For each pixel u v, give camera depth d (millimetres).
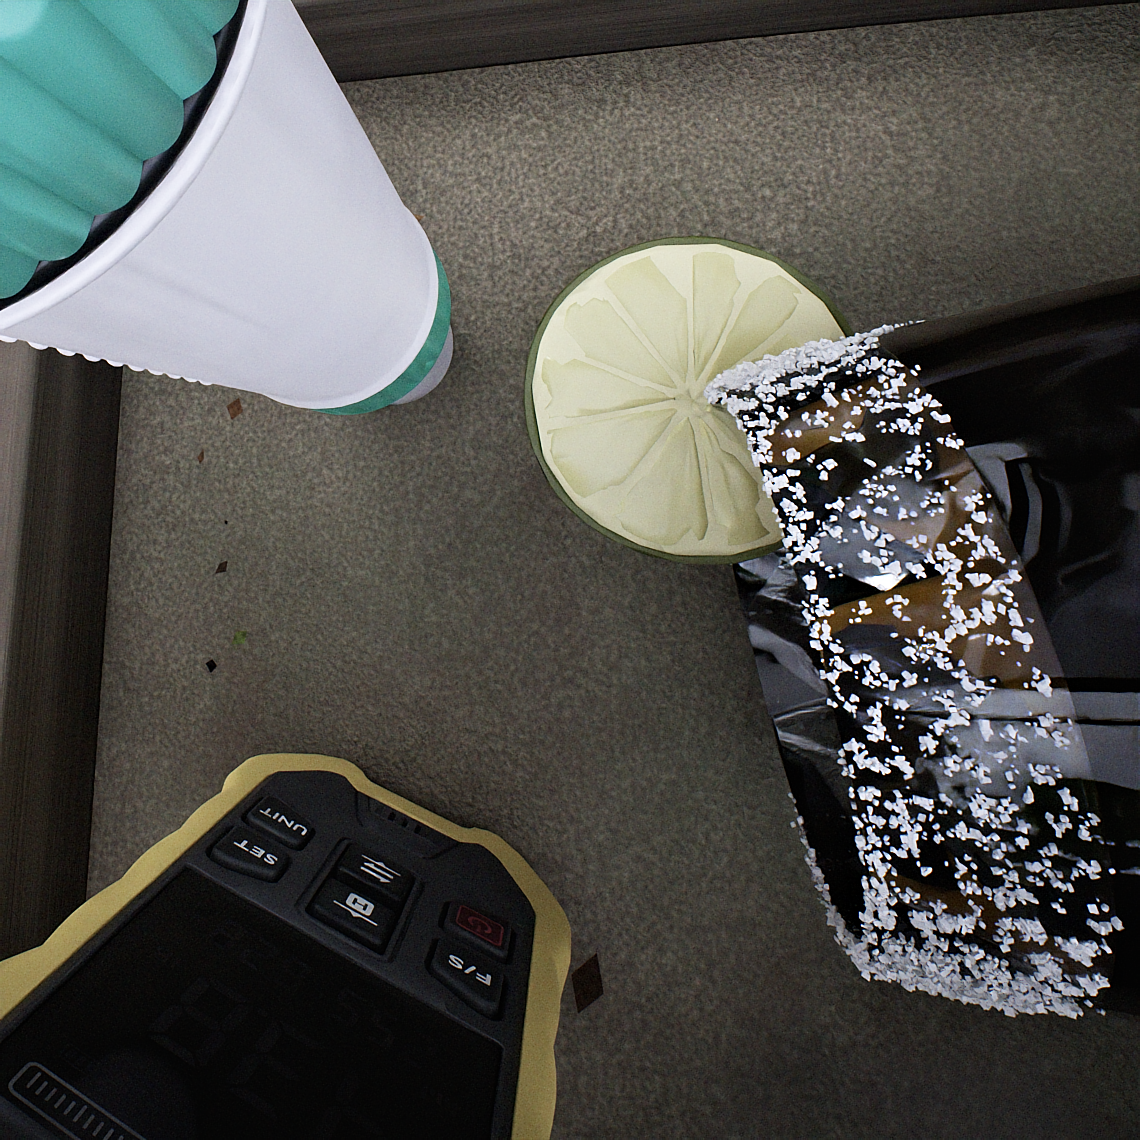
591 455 153
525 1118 100
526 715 178
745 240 189
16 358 191
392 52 213
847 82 192
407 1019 108
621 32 201
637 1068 162
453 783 179
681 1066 160
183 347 80
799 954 160
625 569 180
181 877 120
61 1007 91
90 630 205
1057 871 92
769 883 163
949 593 99
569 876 171
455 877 146
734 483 149
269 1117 86
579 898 170
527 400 155
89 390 210
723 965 162
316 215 78
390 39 207
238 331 82
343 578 195
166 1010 96
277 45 64
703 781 168
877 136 188
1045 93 182
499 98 214
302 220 76
